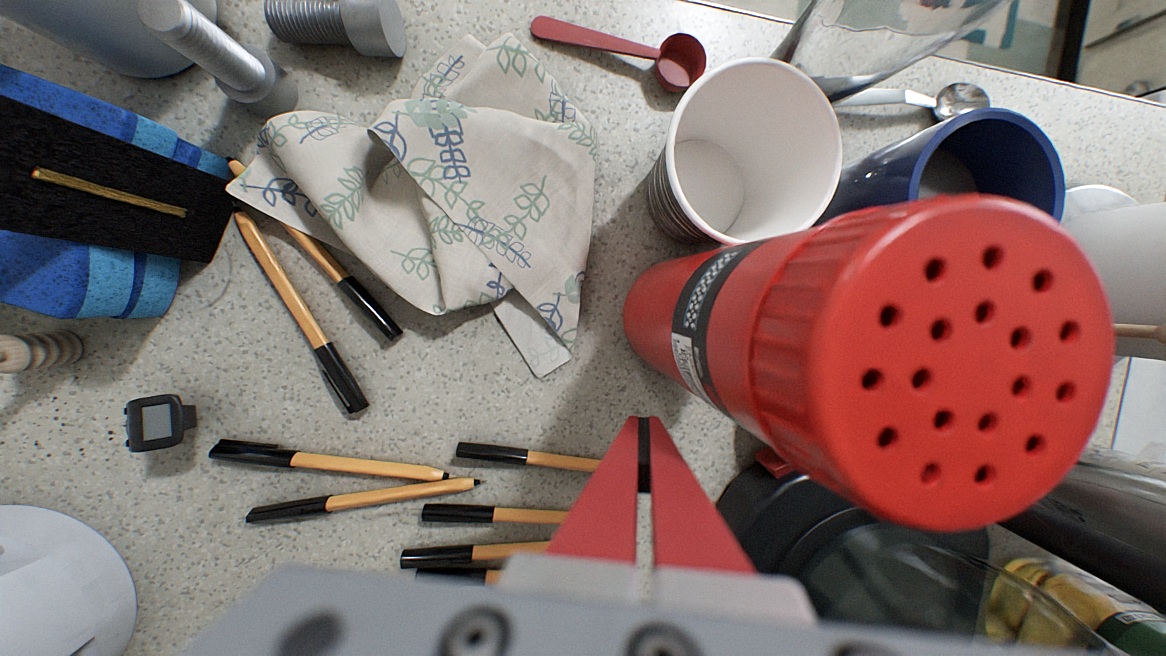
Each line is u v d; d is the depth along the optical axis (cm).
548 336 24.6
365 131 20.9
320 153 19.7
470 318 24.1
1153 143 28.7
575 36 22.9
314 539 24.2
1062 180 18.2
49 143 14.9
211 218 21.3
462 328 24.1
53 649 19.6
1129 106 28.2
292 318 23.0
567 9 23.3
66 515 22.4
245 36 21.6
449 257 21.6
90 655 21.1
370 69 22.4
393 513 24.6
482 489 25.1
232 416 23.1
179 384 22.6
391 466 23.7
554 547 7.5
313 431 23.6
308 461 22.9
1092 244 24.2
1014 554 30.2
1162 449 32.5
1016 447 8.3
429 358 24.1
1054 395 8.3
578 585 6.2
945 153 21.0
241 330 22.7
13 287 16.7
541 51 23.4
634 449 11.6
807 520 23.9
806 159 19.7
